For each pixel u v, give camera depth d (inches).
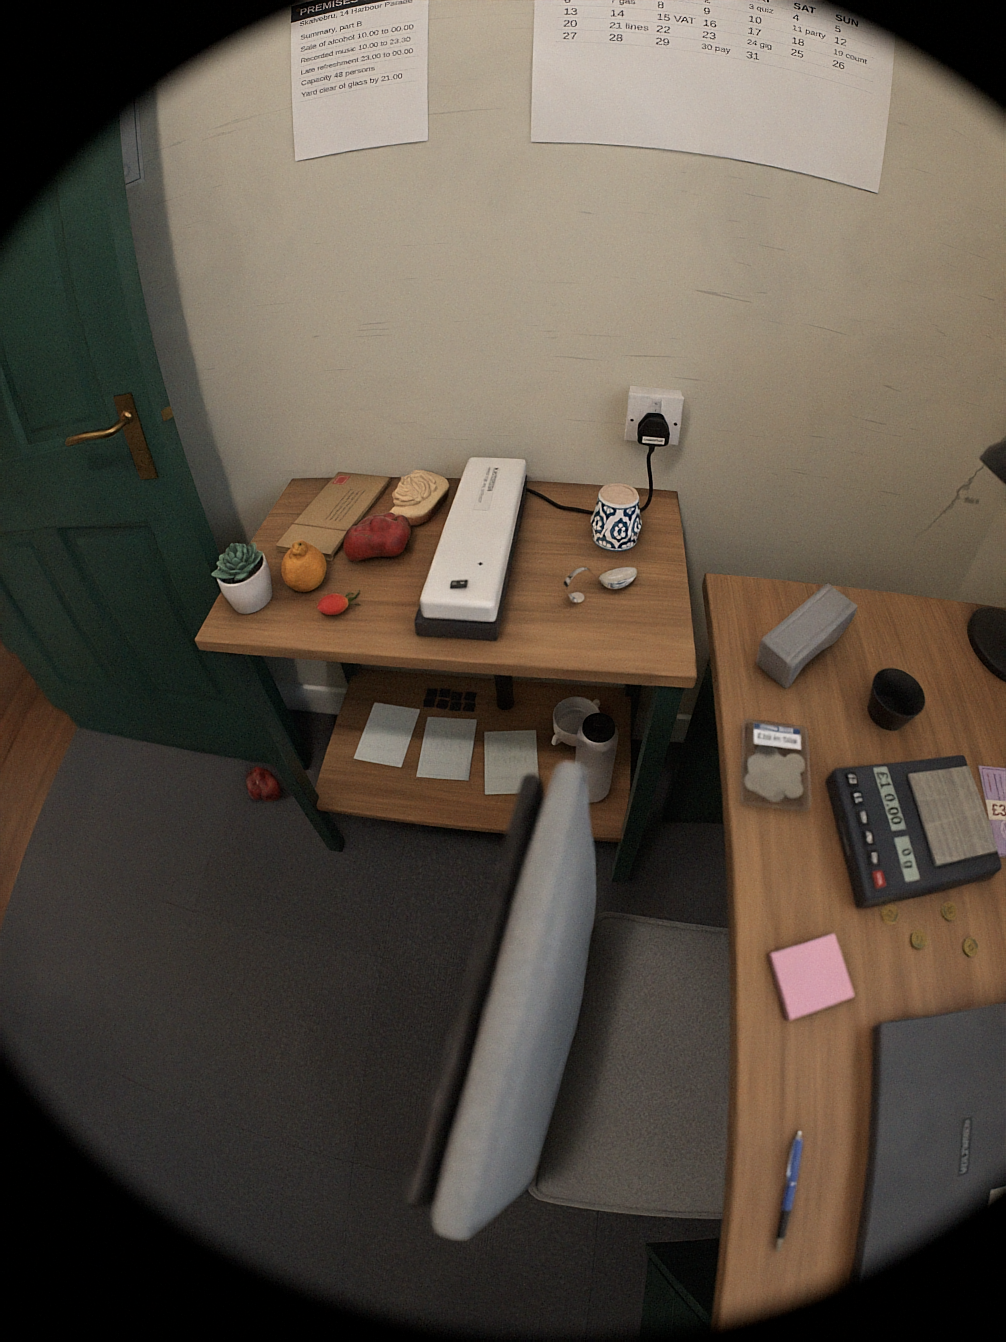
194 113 21.46
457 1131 13.13
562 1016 22.58
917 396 34.61
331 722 64.32
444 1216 11.14
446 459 42.08
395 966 47.64
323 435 40.75
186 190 25.74
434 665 32.42
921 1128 15.47
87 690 54.08
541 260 31.21
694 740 47.59
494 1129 13.28
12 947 40.94
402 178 27.15
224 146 23.88
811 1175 15.63
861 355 33.29
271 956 46.90
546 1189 23.22
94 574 41.17
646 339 34.62
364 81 21.88
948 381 33.25
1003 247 25.02
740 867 24.99
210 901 49.60
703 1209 22.10
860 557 45.36
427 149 25.79
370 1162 35.26
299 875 52.56
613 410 38.53
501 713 55.37
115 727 59.15
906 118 20.62
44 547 38.69
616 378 36.80
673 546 38.48
